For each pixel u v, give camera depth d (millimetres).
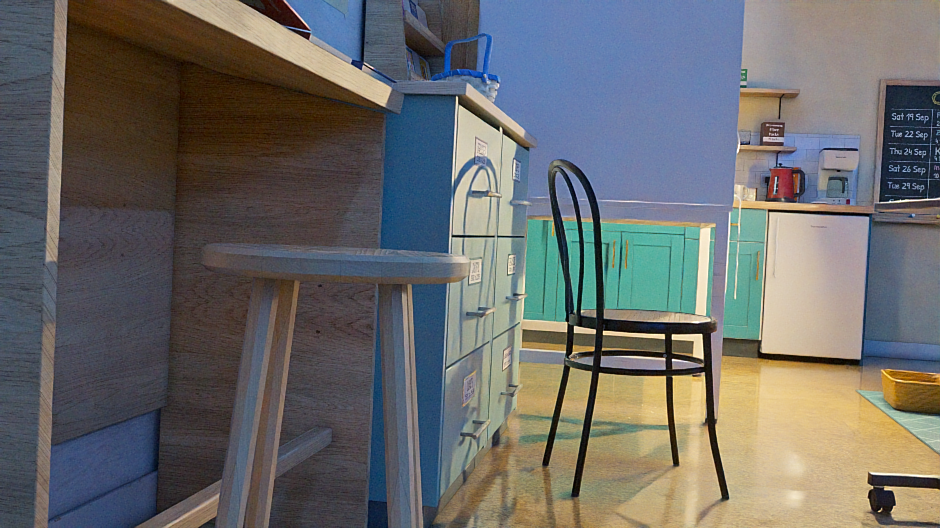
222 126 2112
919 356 6007
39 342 937
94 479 1937
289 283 1229
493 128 2559
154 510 2154
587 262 5807
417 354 2115
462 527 2193
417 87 2091
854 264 5501
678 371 2501
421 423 2116
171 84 2090
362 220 2057
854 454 3172
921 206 2284
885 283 6050
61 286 1741
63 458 1830
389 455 1080
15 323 941
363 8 3483
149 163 2018
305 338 2085
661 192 3577
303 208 2081
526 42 3659
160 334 2102
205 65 1986
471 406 2460
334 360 2074
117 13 1334
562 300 5831
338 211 2067
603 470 2789
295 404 2092
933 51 5974
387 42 3444
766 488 2676
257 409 1084
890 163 6020
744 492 2622
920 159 5987
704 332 2534
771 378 4859
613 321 2509
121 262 1932
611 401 3954
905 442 3411
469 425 2447
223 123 2112
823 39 6093
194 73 2122
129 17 1350
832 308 5528
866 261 5492
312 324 2082
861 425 3696
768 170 6160
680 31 3554
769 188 5793
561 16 3633
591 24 3613
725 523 2325
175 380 2143
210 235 2122
